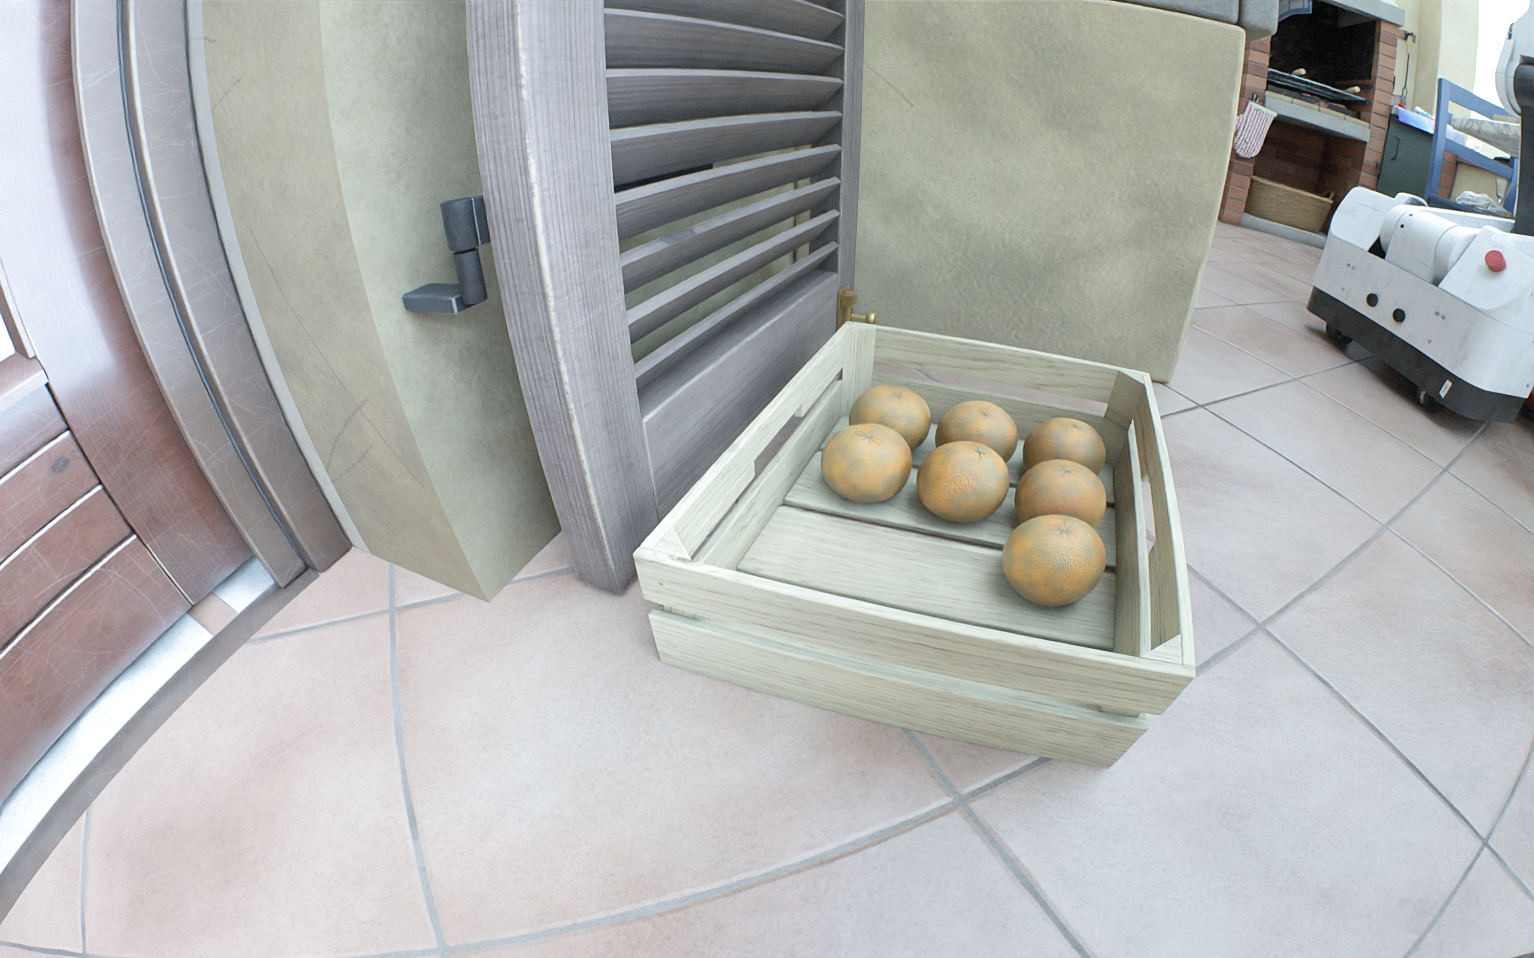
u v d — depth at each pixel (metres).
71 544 0.301
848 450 0.533
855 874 0.300
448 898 0.268
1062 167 0.681
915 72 0.662
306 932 0.225
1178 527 0.376
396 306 0.325
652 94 0.343
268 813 0.289
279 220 0.290
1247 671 0.404
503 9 0.215
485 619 0.458
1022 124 0.663
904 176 0.760
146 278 0.281
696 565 0.352
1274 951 0.215
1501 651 0.368
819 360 0.575
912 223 0.799
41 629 0.268
